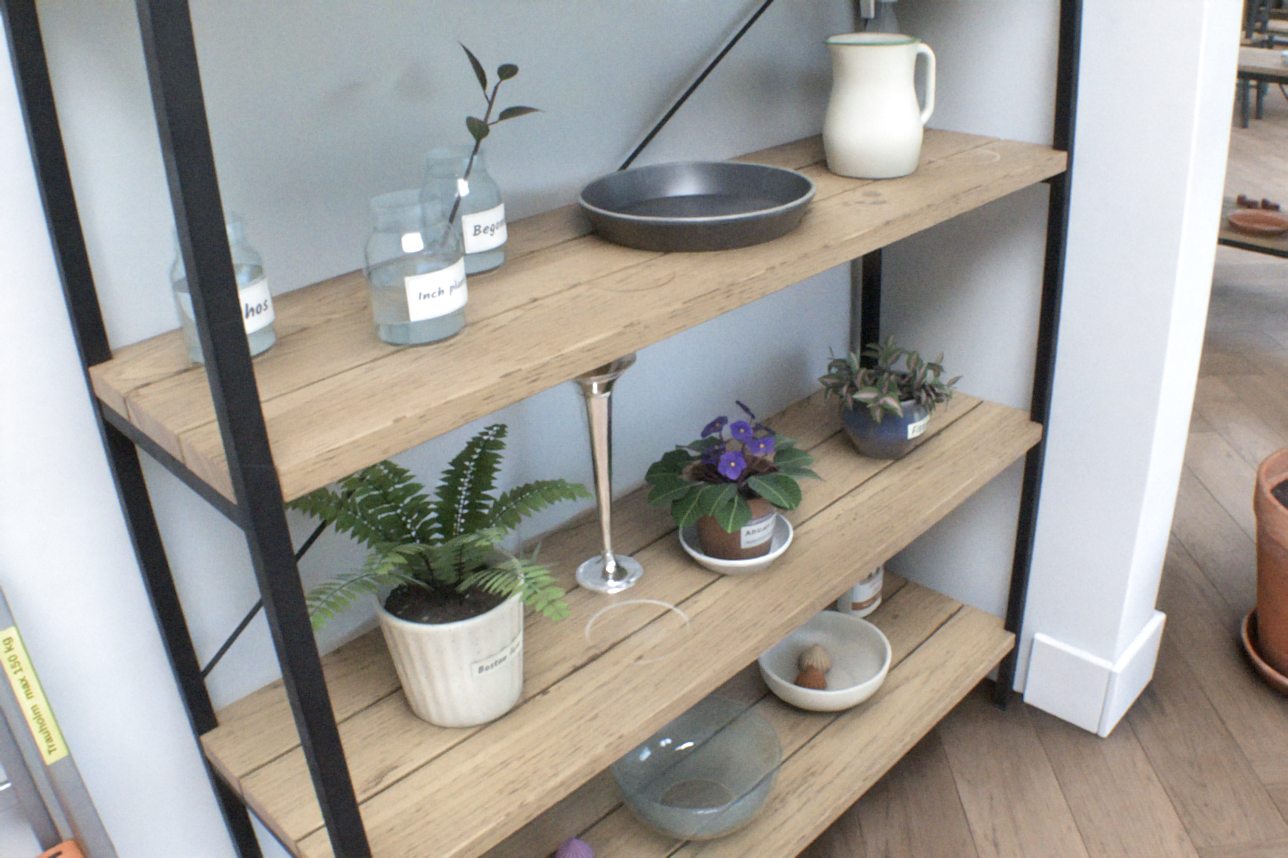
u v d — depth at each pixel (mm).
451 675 853
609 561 1068
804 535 1129
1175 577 1780
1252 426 2258
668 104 1139
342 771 671
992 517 1489
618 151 1107
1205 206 1196
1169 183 1153
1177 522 1935
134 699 875
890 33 1096
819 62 1300
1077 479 1370
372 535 839
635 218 872
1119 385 1283
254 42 803
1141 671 1487
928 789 1396
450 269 719
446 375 687
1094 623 1420
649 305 781
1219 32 1099
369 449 623
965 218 1362
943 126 1338
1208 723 1452
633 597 1047
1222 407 2350
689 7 1121
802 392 1459
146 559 813
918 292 1454
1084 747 1438
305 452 599
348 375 696
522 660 912
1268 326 2772
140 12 474
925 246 1421
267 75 819
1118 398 1290
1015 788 1382
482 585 905
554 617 742
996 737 1474
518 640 886
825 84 1319
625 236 898
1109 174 1202
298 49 831
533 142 1026
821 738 1305
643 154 1133
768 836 1167
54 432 772
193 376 712
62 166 690
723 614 1014
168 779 918
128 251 778
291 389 683
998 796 1372
